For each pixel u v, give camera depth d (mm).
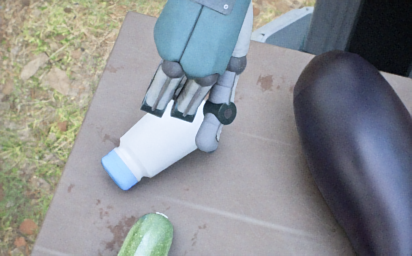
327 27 1463
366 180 658
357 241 673
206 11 484
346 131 672
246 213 739
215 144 526
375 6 1360
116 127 779
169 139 717
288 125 788
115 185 748
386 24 1385
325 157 683
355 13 1398
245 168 762
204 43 488
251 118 791
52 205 735
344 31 1451
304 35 1587
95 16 1916
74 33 1891
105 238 721
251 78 814
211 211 739
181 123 717
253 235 728
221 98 521
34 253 711
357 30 1432
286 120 791
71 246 716
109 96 797
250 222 734
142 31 839
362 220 662
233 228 731
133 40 833
